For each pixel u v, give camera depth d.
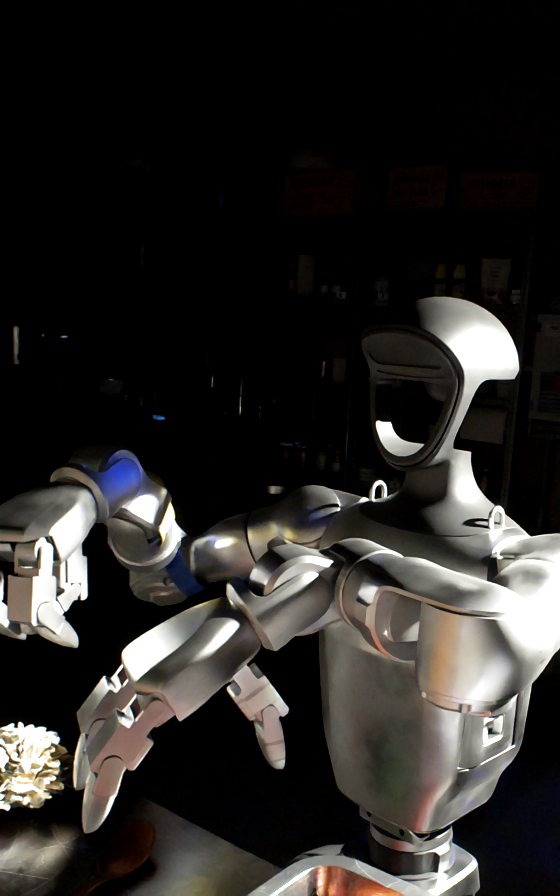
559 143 3.661
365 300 3.766
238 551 0.786
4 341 4.783
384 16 3.254
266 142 4.470
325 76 4.067
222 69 4.006
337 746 0.753
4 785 0.594
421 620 0.458
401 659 0.501
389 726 0.696
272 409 4.731
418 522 0.683
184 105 4.664
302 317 4.344
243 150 4.561
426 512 0.688
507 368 0.682
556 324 3.396
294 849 2.006
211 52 3.757
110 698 0.504
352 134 4.186
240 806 2.171
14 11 3.194
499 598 0.451
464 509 0.692
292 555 0.526
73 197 4.495
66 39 3.560
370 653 0.683
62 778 0.631
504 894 1.920
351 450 3.938
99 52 3.750
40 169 4.244
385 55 3.719
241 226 4.214
